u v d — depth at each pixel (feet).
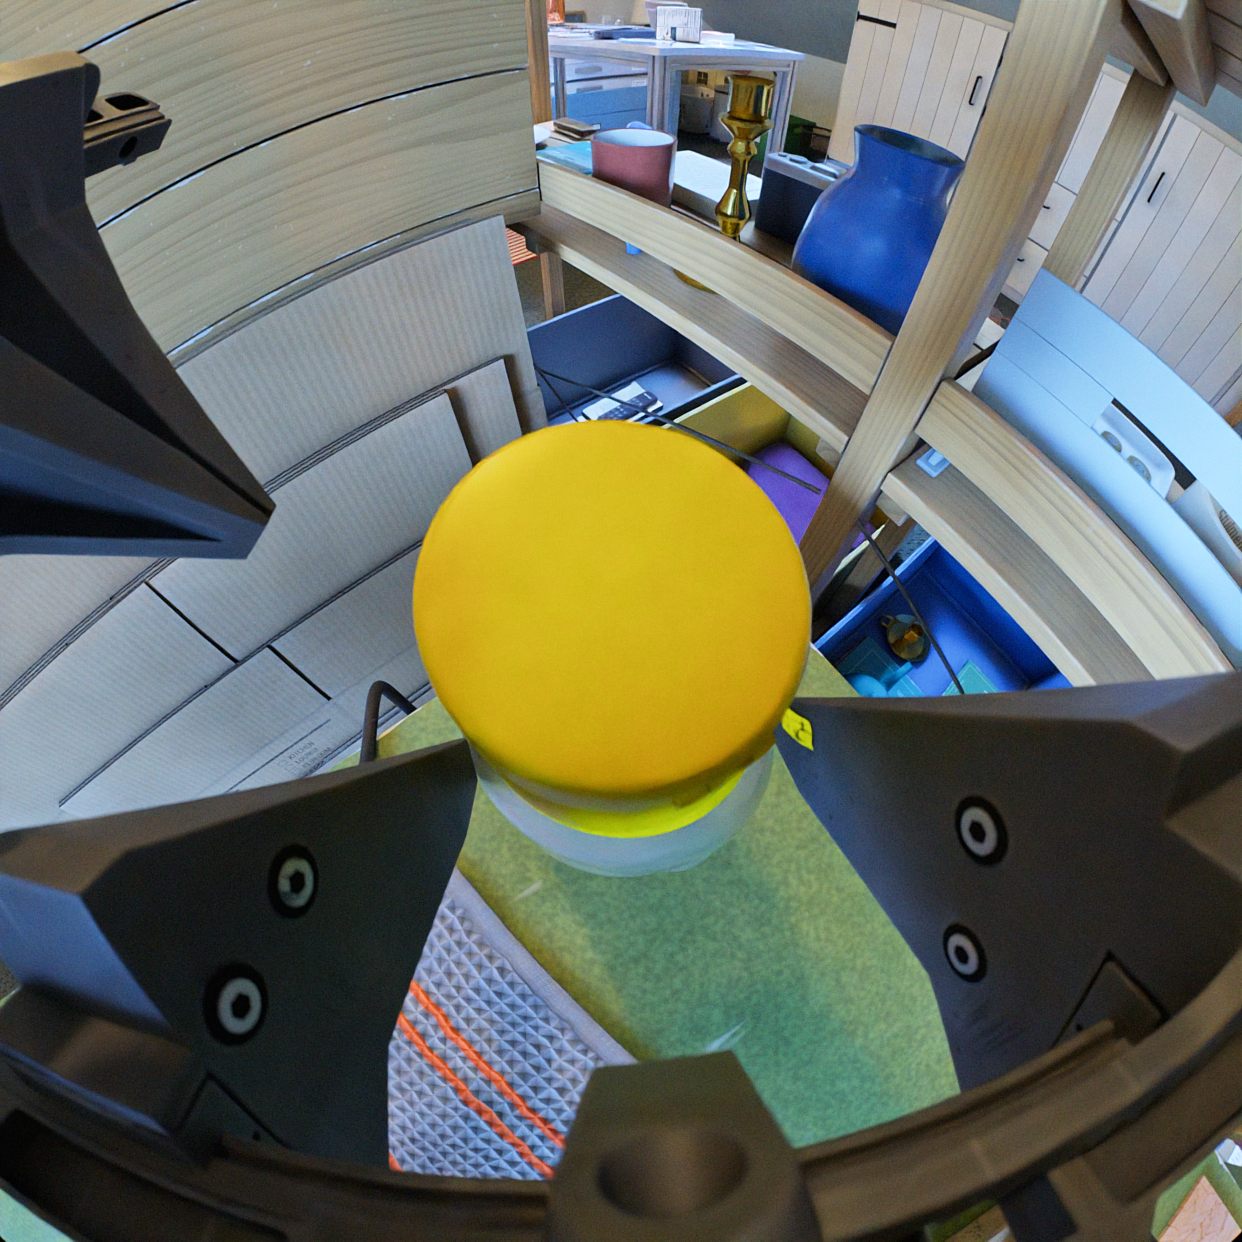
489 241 1.175
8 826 1.032
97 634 1.040
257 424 1.113
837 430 1.043
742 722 0.182
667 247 1.107
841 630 2.483
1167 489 0.944
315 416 1.208
